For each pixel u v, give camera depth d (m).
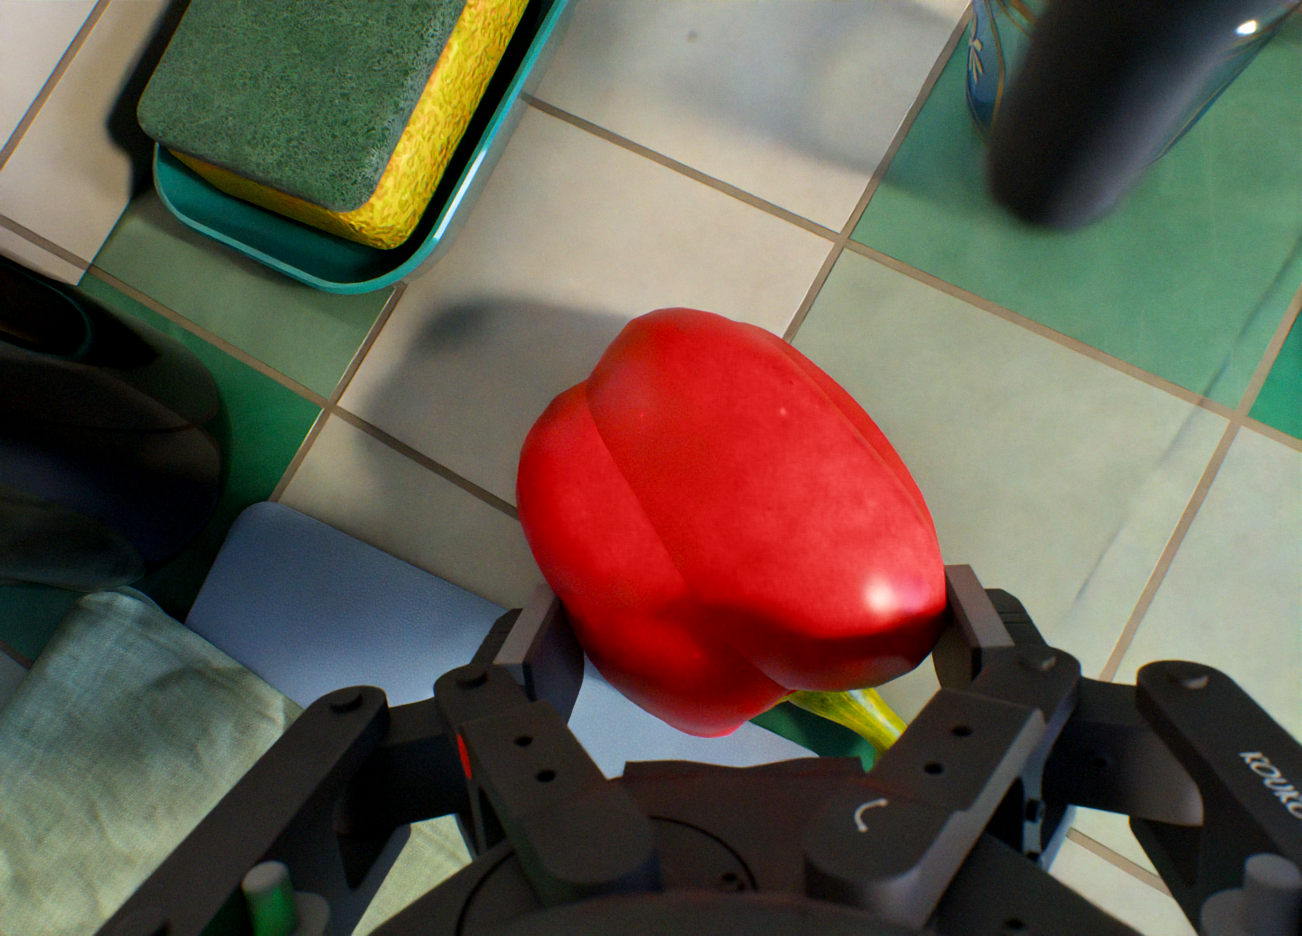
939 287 0.234
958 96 0.243
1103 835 0.206
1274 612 0.208
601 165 0.256
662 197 0.251
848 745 0.218
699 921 0.061
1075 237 0.231
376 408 0.254
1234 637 0.209
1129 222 0.229
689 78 0.257
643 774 0.125
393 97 0.217
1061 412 0.224
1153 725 0.128
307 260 0.250
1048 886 0.097
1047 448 0.223
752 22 0.257
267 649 0.243
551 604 0.178
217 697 0.240
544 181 0.258
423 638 0.237
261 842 0.115
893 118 0.245
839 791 0.102
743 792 0.117
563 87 0.263
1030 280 0.231
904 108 0.245
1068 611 0.215
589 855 0.095
